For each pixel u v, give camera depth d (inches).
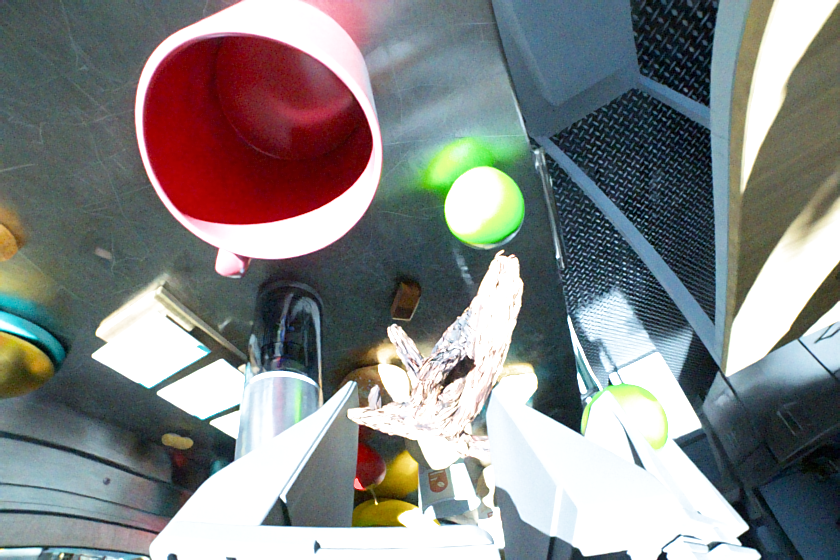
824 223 11.04
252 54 5.91
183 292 10.01
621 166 47.10
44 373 9.77
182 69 4.25
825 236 11.59
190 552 2.20
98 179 7.04
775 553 91.02
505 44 29.04
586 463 3.08
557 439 3.52
